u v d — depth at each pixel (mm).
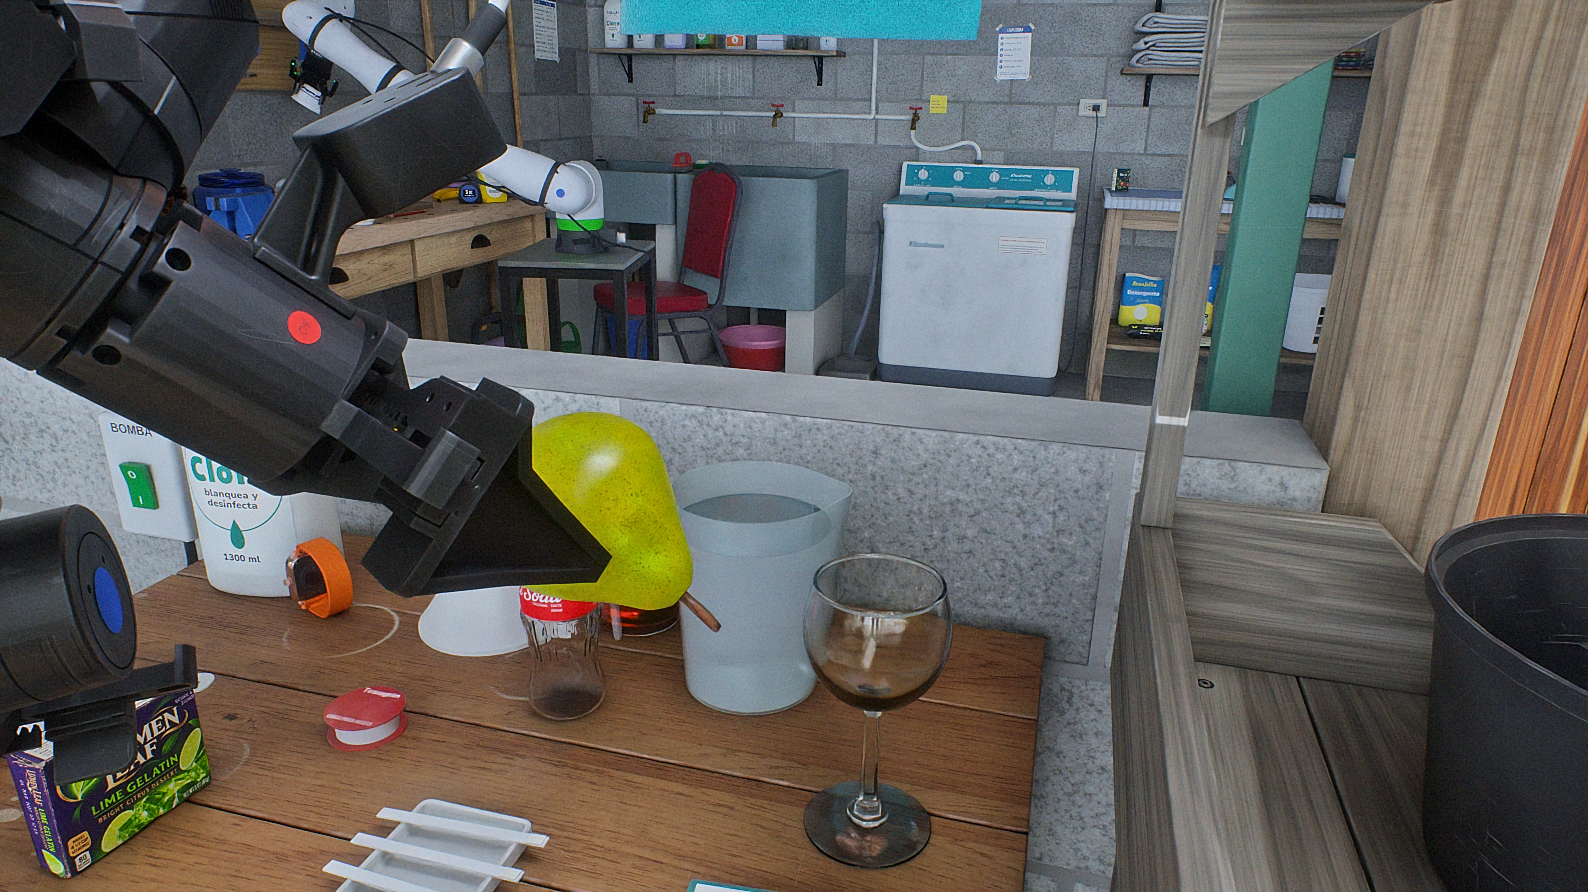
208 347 253
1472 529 574
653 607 361
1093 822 854
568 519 311
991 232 4199
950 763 632
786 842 563
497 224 3357
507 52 4278
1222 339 848
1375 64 711
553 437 342
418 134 278
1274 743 641
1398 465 707
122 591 362
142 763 555
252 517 790
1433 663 527
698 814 583
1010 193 4494
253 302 261
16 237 225
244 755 627
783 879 537
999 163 4610
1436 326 672
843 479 815
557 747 640
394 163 276
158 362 249
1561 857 443
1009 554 797
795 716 677
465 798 593
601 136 5084
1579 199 2121
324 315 279
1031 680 723
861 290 4974
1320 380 765
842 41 4624
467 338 4220
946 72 4546
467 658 738
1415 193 651
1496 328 663
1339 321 730
